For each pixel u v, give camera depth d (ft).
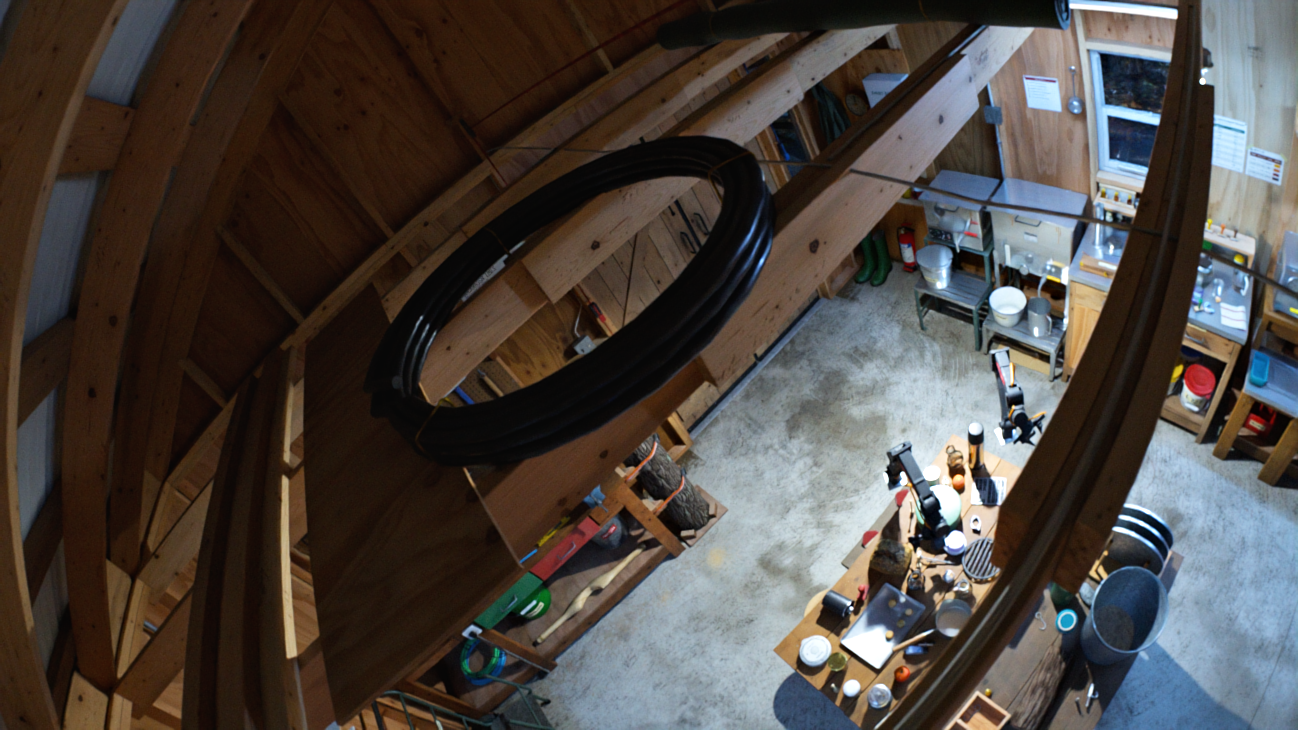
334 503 3.152
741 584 9.886
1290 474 4.277
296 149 6.882
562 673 10.203
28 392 1.945
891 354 11.793
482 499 2.524
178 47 2.438
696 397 12.937
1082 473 1.201
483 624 8.856
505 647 9.415
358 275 7.870
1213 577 4.697
